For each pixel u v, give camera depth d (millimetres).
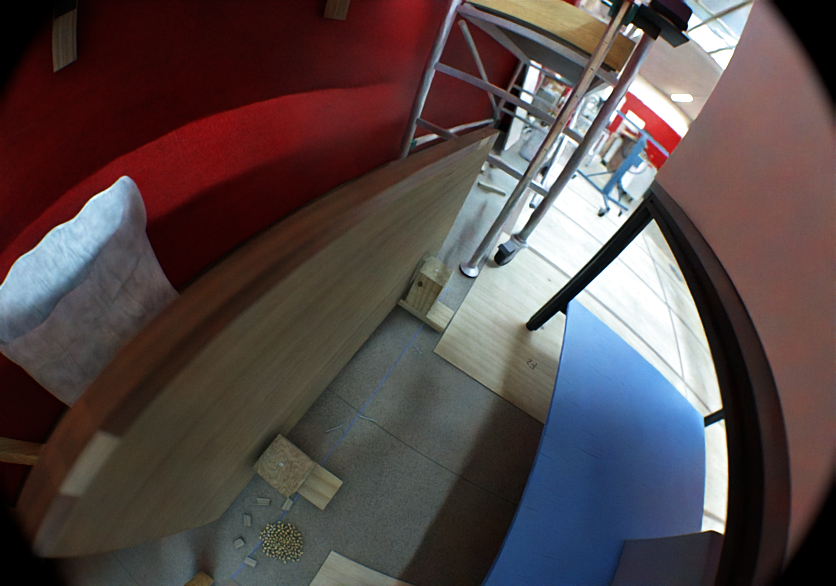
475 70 1423
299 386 452
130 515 109
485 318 1037
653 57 2671
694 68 1761
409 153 1491
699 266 289
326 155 894
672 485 526
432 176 427
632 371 793
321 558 433
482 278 1170
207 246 644
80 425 71
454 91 1408
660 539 299
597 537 404
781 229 109
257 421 348
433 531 547
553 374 971
